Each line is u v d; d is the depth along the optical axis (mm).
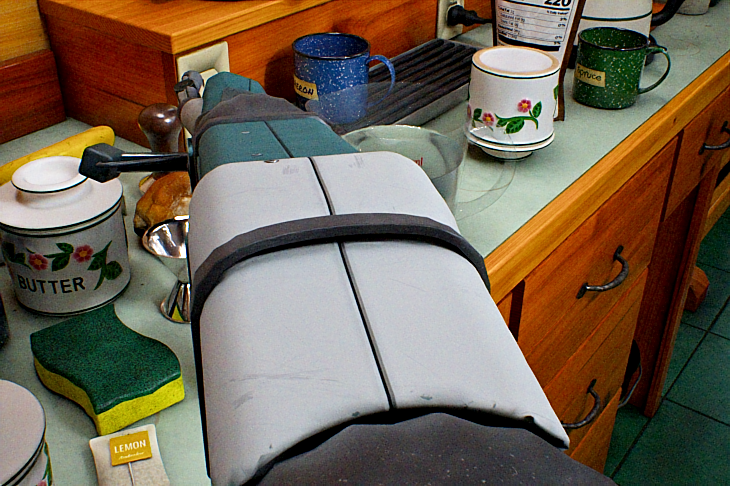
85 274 660
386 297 188
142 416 574
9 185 676
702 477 1738
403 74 1086
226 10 898
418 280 194
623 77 1036
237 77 631
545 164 926
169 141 810
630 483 1721
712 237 2560
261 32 941
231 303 187
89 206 649
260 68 959
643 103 1082
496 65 882
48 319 671
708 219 2261
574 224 885
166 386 577
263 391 162
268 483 143
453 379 166
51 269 648
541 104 879
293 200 217
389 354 172
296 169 235
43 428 449
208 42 871
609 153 953
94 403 551
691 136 1241
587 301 1074
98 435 564
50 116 980
